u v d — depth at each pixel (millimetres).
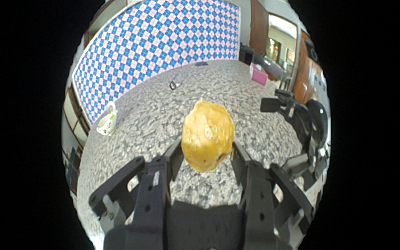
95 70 210
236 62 716
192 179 166
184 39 513
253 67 412
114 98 469
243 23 921
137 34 320
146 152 206
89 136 285
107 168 168
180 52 569
